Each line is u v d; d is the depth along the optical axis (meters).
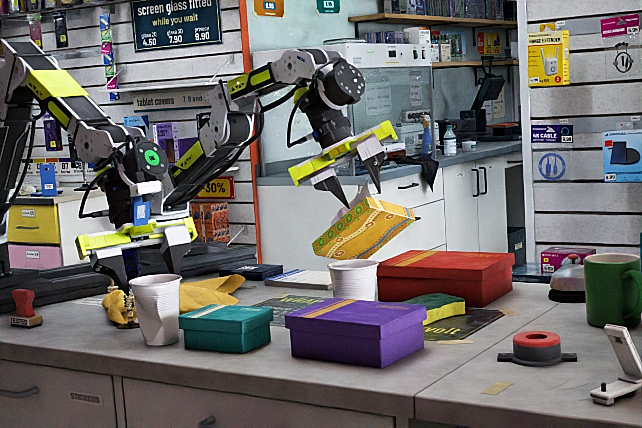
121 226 1.477
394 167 4.578
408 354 1.307
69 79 1.613
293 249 4.492
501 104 6.981
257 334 1.403
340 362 1.294
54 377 1.516
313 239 4.423
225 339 1.384
